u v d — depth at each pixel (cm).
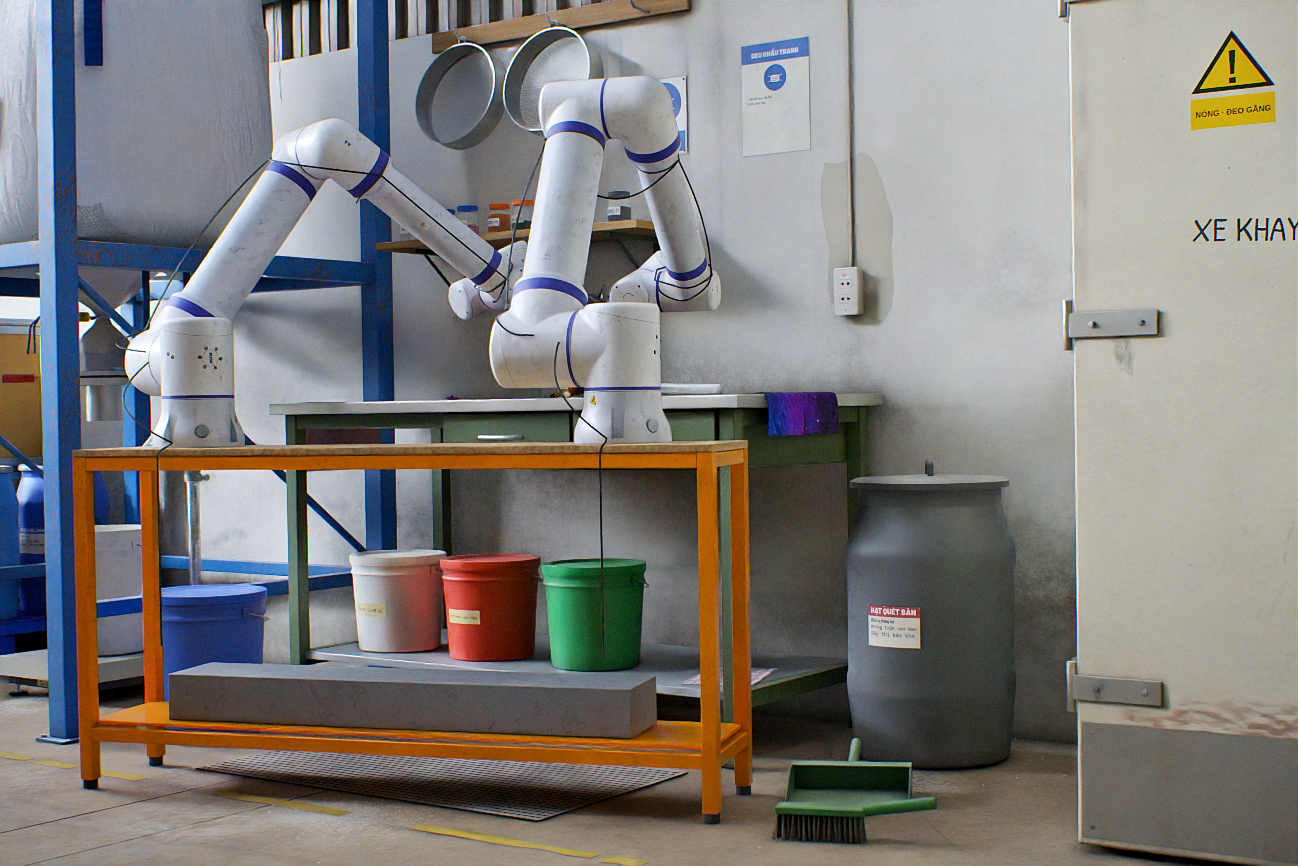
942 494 395.0
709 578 347.4
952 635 392.8
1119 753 316.3
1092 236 317.3
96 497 604.2
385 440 537.9
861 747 406.8
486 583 455.3
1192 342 307.3
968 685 393.2
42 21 443.8
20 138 476.7
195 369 387.4
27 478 600.4
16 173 477.4
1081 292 318.8
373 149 417.2
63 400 444.2
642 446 350.7
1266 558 300.6
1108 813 317.6
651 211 413.7
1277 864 300.5
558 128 389.8
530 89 508.4
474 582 455.7
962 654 393.2
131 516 604.2
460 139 513.9
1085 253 318.2
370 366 537.5
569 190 381.6
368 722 374.8
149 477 412.3
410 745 366.3
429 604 479.6
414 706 371.7
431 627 480.8
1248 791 303.0
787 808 334.3
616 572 436.2
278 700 380.7
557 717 362.7
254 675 384.4
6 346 612.9
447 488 529.9
